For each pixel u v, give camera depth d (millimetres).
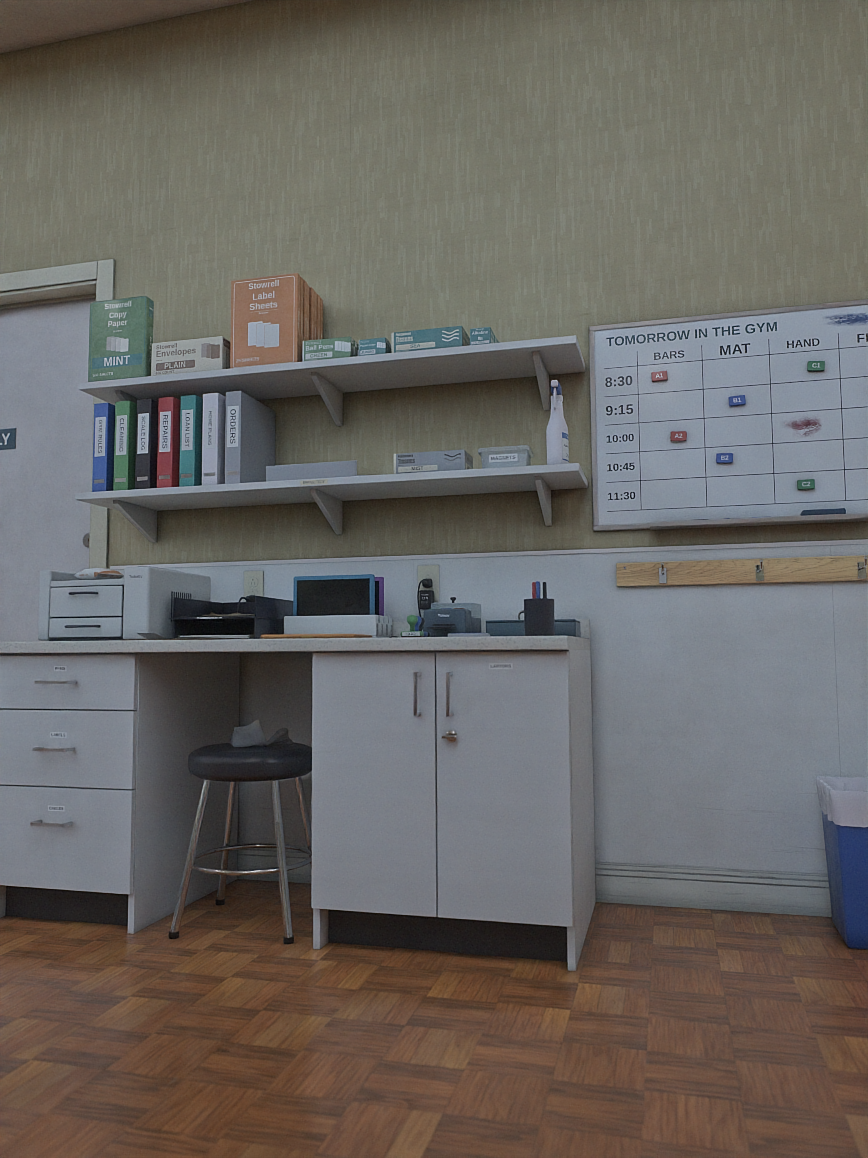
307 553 2918
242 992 1905
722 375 2612
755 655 2531
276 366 2701
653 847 2561
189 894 2582
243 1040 1669
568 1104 1425
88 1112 1410
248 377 2761
